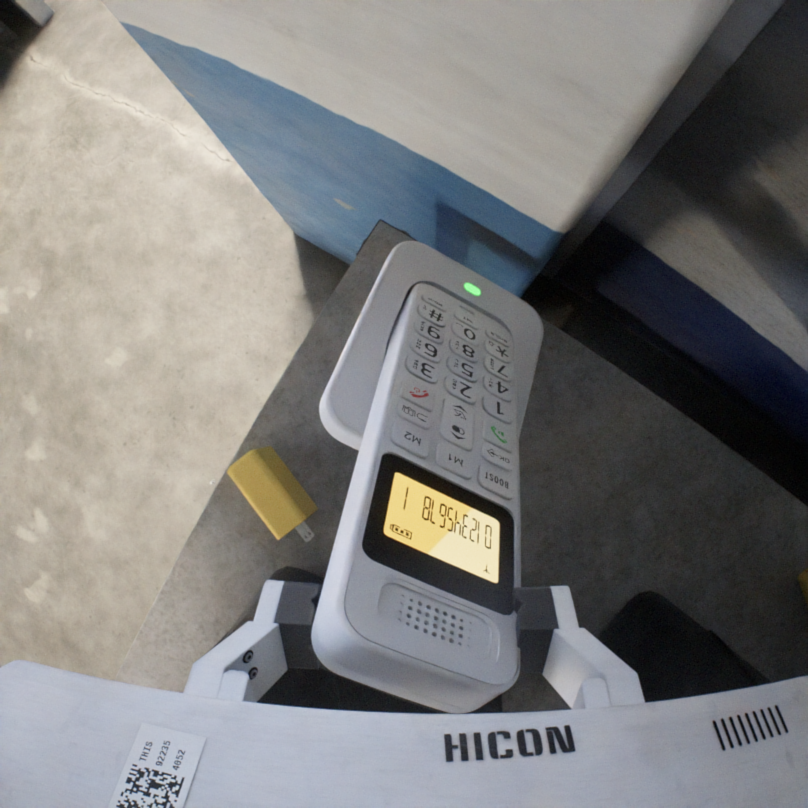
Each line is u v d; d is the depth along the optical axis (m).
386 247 0.555
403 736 0.107
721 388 1.272
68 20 1.410
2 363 1.407
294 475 0.558
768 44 0.357
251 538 0.560
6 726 0.097
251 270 1.373
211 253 1.378
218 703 0.112
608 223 0.891
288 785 0.096
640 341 1.330
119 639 1.387
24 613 1.402
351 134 0.517
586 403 0.546
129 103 1.394
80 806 0.085
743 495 0.538
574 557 0.546
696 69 0.442
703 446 0.540
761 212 0.587
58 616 1.396
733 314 0.887
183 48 0.498
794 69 0.361
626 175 0.711
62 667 1.396
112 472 1.388
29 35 1.418
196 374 1.378
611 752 0.101
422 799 0.094
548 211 0.434
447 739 0.106
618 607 0.543
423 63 0.323
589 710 0.112
